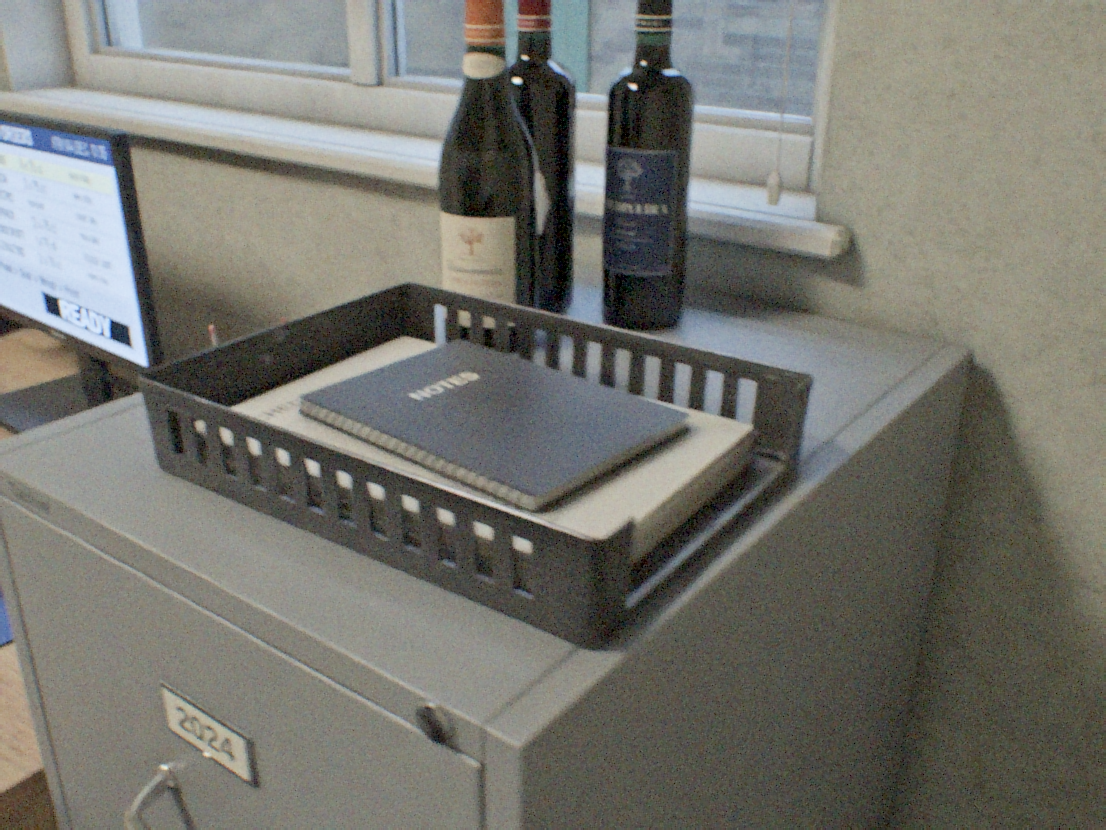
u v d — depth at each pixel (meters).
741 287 1.044
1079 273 0.854
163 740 0.669
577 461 0.612
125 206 1.209
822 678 0.789
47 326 1.458
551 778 0.481
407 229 1.296
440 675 0.496
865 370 0.857
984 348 0.919
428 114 1.362
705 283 1.067
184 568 0.581
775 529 0.631
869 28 0.892
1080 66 0.807
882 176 0.925
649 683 0.541
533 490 0.580
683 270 0.936
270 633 0.548
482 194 0.823
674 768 0.598
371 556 0.587
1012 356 0.907
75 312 1.379
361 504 0.573
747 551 0.604
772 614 0.665
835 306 0.990
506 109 0.819
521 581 0.553
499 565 0.527
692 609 0.562
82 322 1.374
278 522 0.625
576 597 0.503
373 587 0.563
